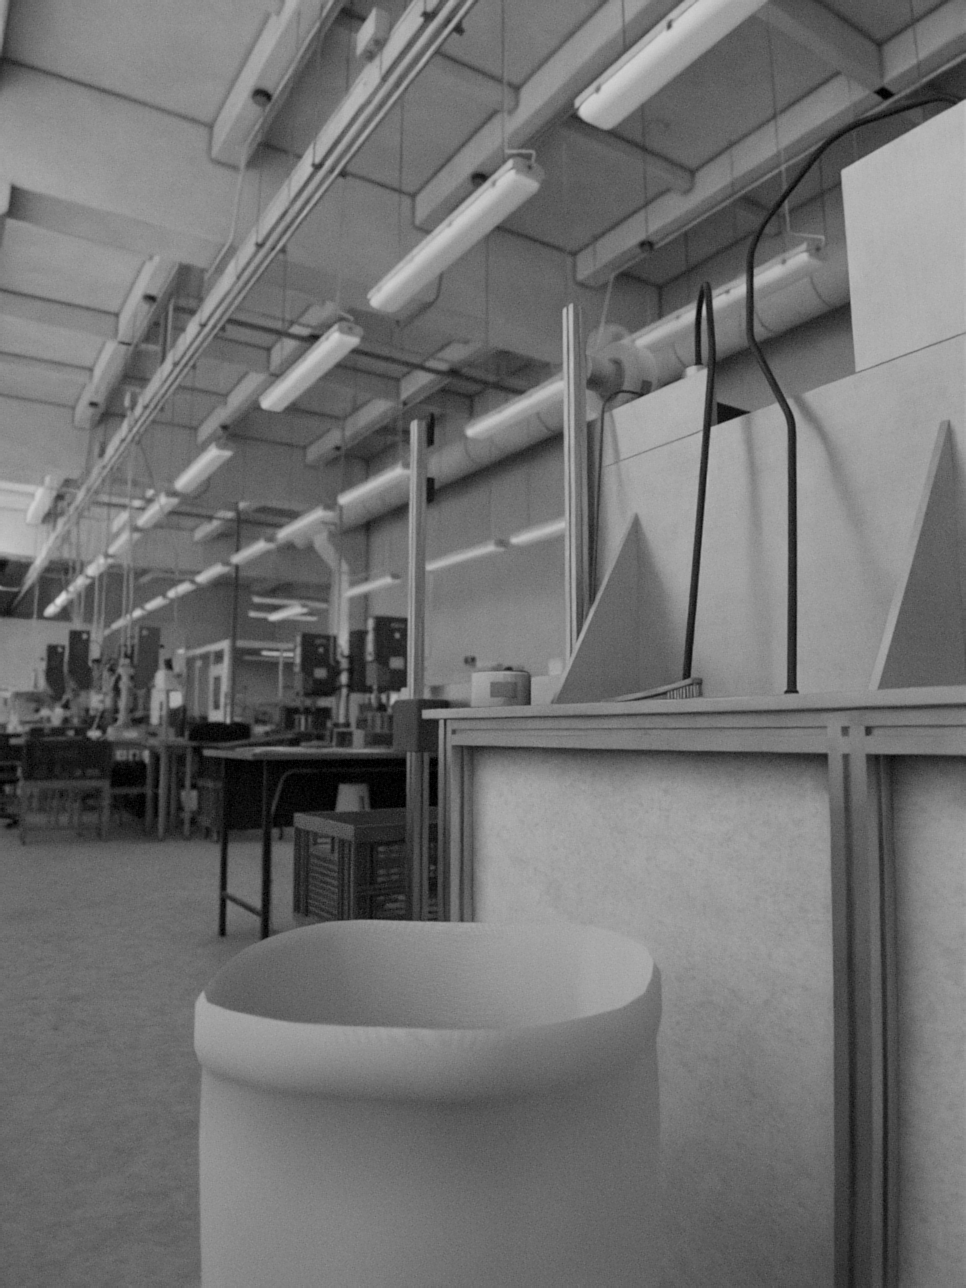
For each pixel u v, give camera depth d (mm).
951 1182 711
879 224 1138
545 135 5370
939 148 1067
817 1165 822
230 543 17636
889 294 1121
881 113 1282
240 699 16667
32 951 3193
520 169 3302
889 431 1113
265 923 3095
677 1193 970
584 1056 632
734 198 5952
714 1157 930
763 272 4040
